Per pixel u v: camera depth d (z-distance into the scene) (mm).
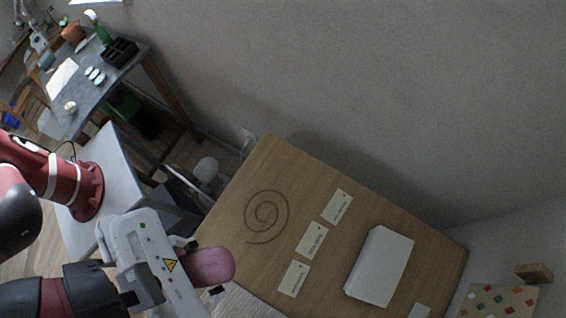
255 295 418
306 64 424
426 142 392
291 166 527
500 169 283
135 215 225
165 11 479
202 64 652
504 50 144
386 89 356
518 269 170
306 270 437
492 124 240
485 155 295
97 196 506
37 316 56
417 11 201
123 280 125
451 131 323
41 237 1084
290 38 383
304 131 671
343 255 448
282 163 530
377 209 484
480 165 322
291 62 443
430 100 308
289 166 527
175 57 706
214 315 394
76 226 476
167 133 1130
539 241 184
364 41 300
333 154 687
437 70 254
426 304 383
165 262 217
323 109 524
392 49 280
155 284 131
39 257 1006
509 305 143
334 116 522
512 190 284
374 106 412
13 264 893
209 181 998
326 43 348
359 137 532
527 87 145
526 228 243
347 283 410
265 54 463
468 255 423
